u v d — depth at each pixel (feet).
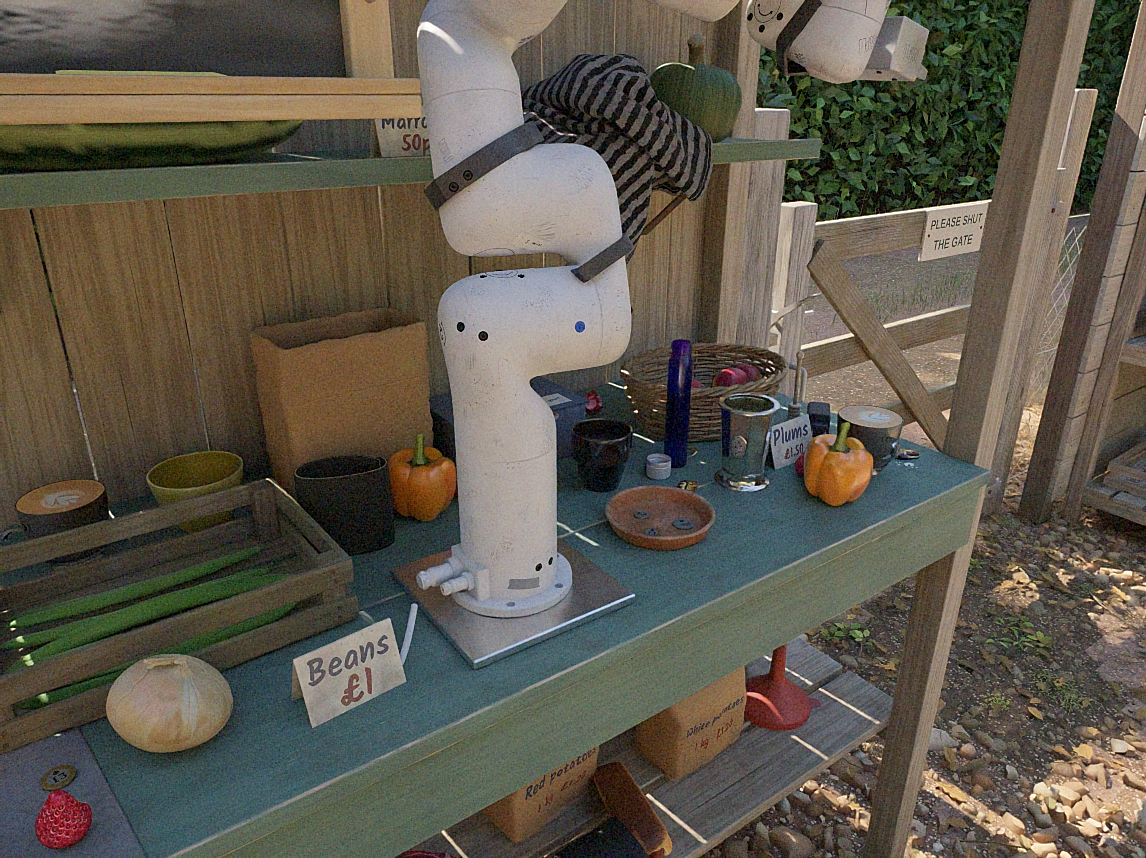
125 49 1.285
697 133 3.475
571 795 3.781
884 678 6.405
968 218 6.558
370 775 2.028
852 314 5.979
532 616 2.521
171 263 3.113
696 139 3.461
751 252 5.064
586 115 3.212
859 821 5.190
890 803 4.508
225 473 3.180
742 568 2.844
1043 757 5.710
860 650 6.769
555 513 2.574
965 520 3.670
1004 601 7.432
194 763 2.011
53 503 2.737
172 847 1.789
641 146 3.234
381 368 3.127
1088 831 5.131
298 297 3.441
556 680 2.326
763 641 2.981
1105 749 5.808
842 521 3.158
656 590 2.716
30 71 1.224
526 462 2.383
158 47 1.310
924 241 6.293
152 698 1.942
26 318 2.894
